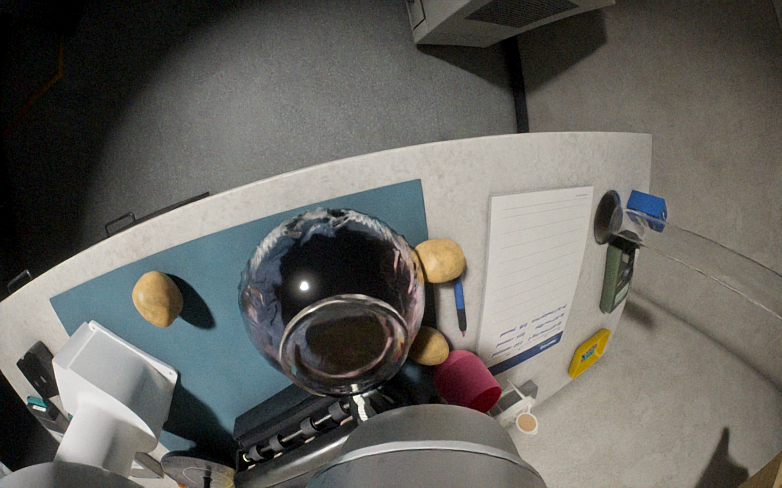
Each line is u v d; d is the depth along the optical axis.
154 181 0.833
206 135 0.854
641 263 0.753
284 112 0.925
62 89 0.457
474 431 0.076
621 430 0.388
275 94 0.887
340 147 1.043
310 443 0.199
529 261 0.319
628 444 0.347
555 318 0.393
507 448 0.069
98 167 0.697
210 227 0.201
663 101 0.477
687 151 0.457
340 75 0.933
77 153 0.621
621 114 0.666
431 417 0.086
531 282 0.335
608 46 0.578
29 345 0.133
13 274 0.526
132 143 0.739
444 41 0.898
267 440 0.235
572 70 0.789
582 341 0.488
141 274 0.187
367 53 0.926
